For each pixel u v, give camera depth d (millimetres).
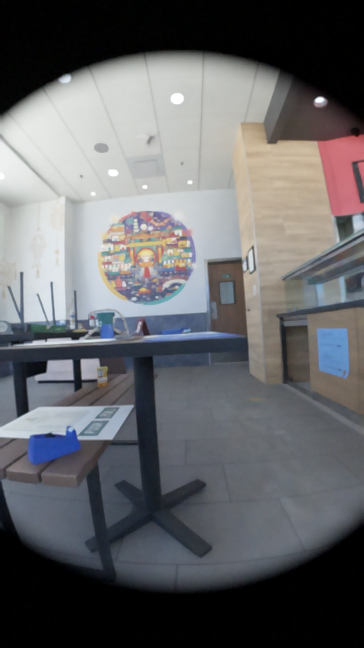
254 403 2206
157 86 2392
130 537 754
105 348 509
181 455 1350
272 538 703
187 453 1370
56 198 4532
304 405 2026
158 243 4789
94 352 510
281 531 729
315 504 838
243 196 3326
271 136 2827
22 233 4584
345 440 1320
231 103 2681
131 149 3466
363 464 1043
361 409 1418
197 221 4764
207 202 4766
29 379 4021
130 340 599
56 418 795
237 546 689
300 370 2875
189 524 813
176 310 4730
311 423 1635
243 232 3518
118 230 4839
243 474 1117
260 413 1937
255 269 3020
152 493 832
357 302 1397
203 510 886
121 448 1466
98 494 567
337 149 2853
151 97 2550
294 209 2938
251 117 2913
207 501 940
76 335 1399
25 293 4538
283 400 2222
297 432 1519
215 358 4803
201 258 4737
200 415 1989
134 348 506
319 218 2918
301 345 2884
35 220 4578
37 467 481
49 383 3633
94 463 546
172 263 4762
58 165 3633
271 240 2941
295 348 2886
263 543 687
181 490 969
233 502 920
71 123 2810
